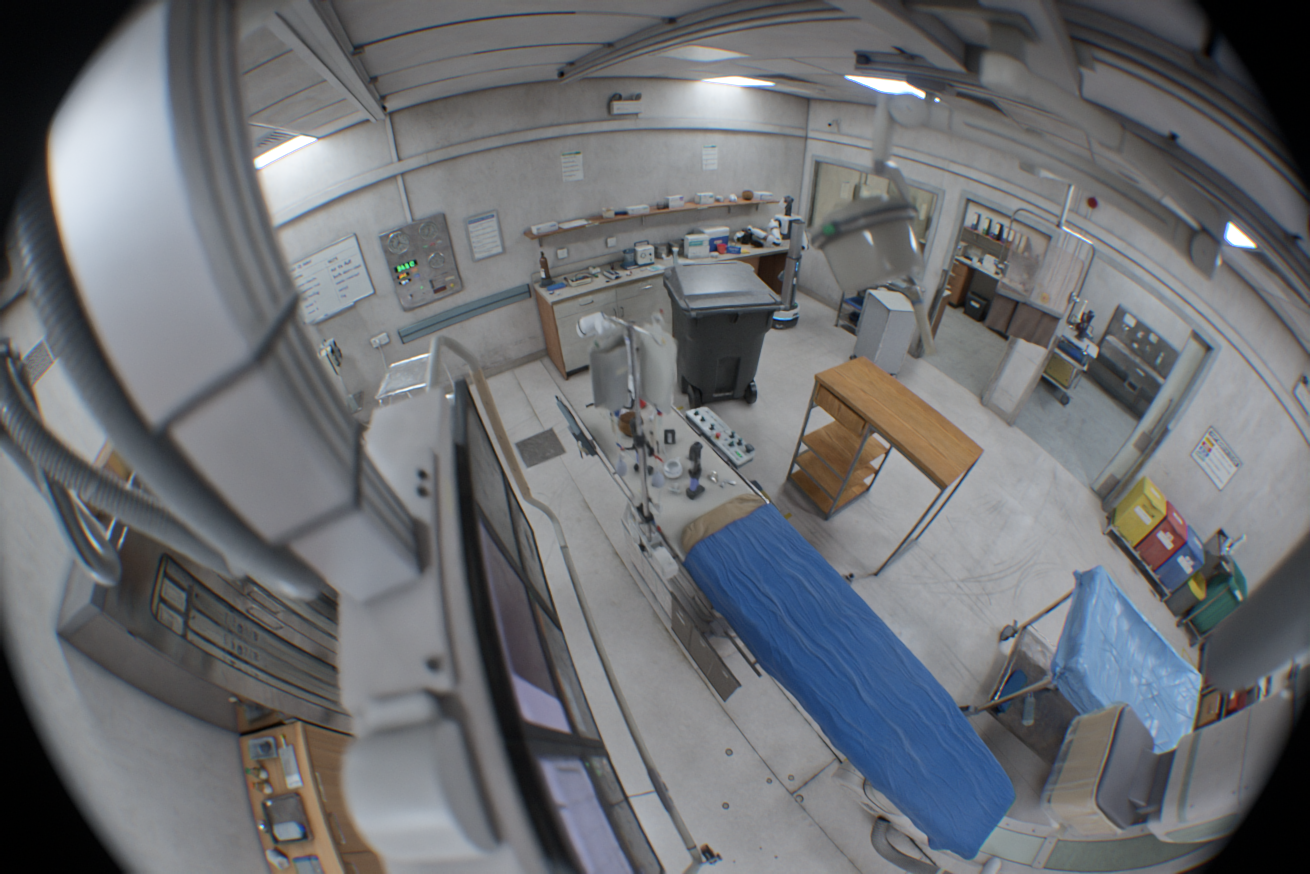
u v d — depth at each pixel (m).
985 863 0.608
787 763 1.570
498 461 1.181
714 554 1.579
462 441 0.791
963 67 0.522
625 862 0.442
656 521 1.800
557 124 2.733
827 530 2.630
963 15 0.297
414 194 2.487
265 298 0.192
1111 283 3.320
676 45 1.220
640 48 1.329
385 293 2.862
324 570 0.319
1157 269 1.267
